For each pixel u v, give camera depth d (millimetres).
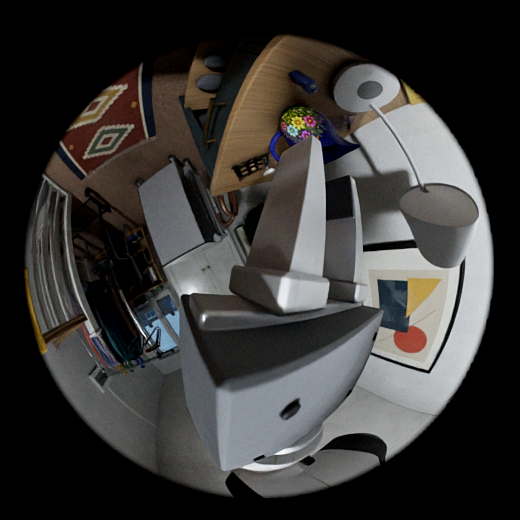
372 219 399
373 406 504
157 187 903
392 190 281
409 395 269
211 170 414
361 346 50
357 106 122
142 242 1909
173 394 1389
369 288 512
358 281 76
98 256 1355
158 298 2119
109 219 1029
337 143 151
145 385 1234
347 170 385
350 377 53
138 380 1174
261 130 220
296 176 52
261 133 231
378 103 84
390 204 311
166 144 710
